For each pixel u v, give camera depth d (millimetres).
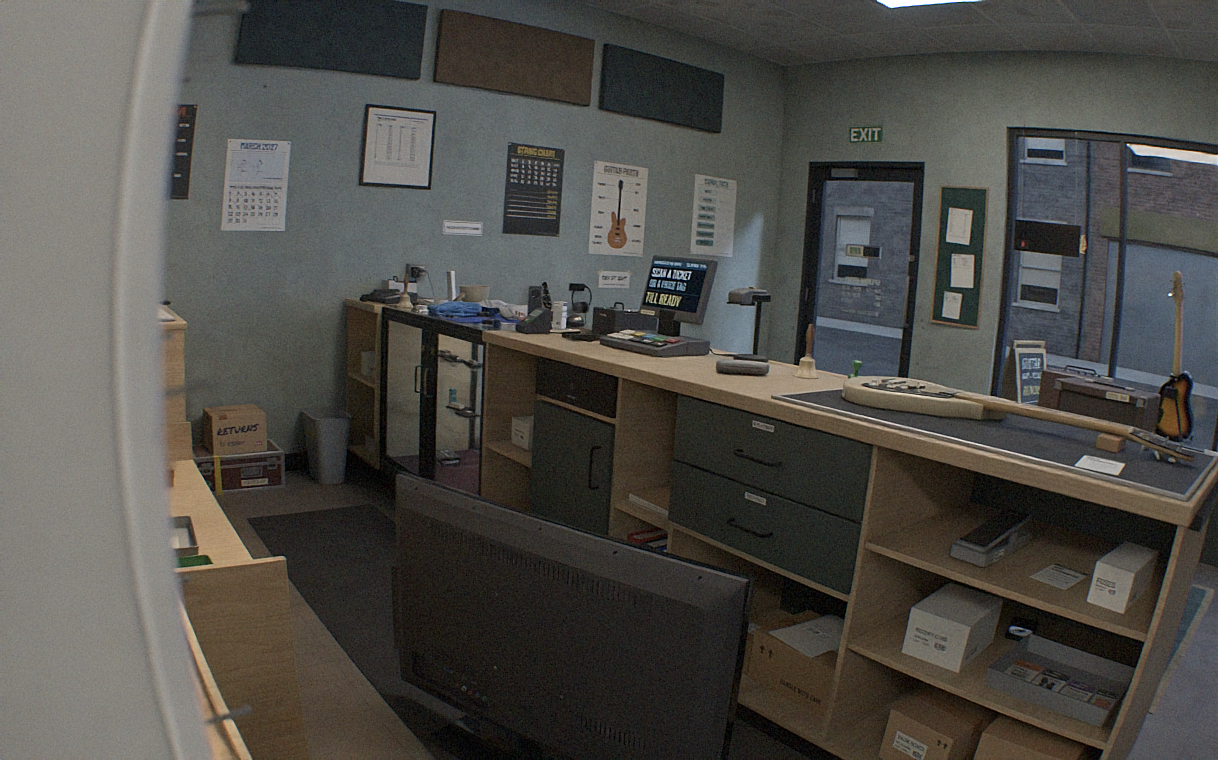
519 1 4590
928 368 5315
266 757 1634
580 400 2576
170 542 175
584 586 1679
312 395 4241
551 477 2726
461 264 4688
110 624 169
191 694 180
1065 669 1589
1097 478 1324
